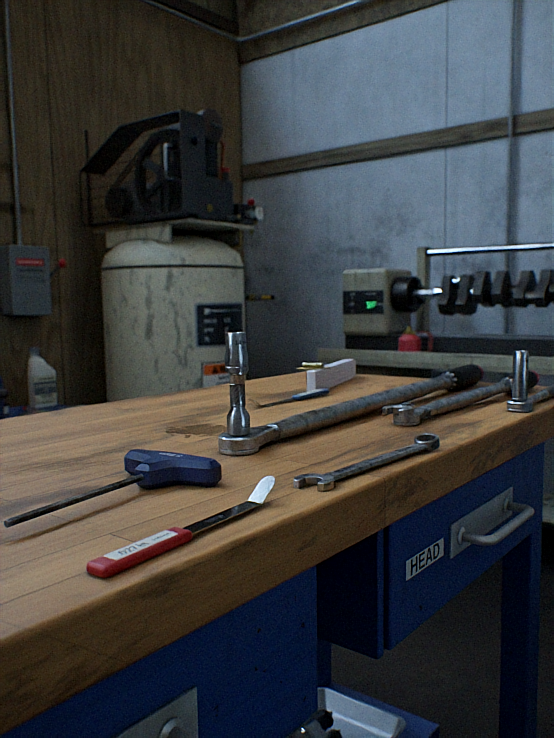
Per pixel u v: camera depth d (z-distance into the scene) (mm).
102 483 557
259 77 3658
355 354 2734
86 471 597
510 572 1056
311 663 554
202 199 2570
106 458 646
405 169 3173
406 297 2757
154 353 2680
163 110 3325
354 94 3304
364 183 3317
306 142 3507
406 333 2638
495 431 753
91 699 376
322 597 677
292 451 662
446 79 3008
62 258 2931
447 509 735
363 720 1216
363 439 713
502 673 1081
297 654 529
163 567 379
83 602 336
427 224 3131
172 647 423
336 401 979
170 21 3327
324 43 3383
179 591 383
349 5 3215
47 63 2825
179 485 547
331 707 1257
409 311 2807
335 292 3484
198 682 443
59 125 2883
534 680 1084
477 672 1822
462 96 2970
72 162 2943
